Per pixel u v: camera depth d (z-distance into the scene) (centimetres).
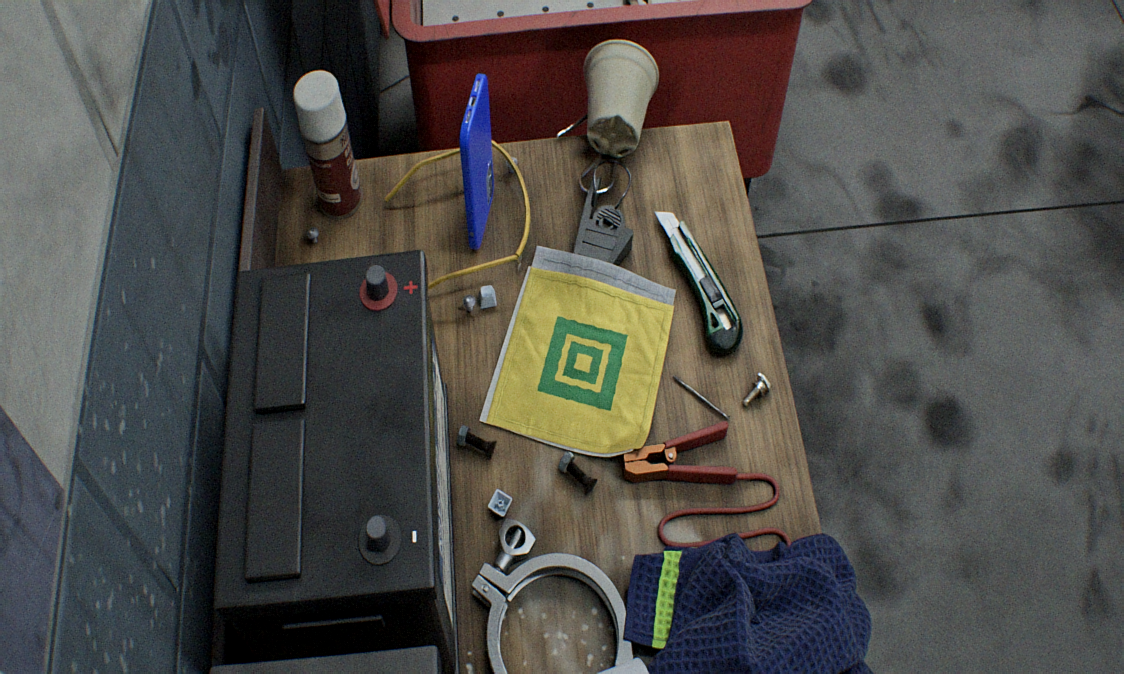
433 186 113.1
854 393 200.6
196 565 80.2
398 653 67.3
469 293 106.0
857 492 190.0
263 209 104.1
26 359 52.9
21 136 53.7
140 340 71.5
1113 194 225.1
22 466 50.5
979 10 256.1
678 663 83.0
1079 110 238.4
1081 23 254.4
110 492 63.6
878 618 177.8
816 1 257.2
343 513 72.3
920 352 204.9
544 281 105.9
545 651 87.5
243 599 69.2
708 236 109.0
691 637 83.3
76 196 61.4
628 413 98.3
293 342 78.5
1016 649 173.7
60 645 53.8
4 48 51.8
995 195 225.1
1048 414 197.0
